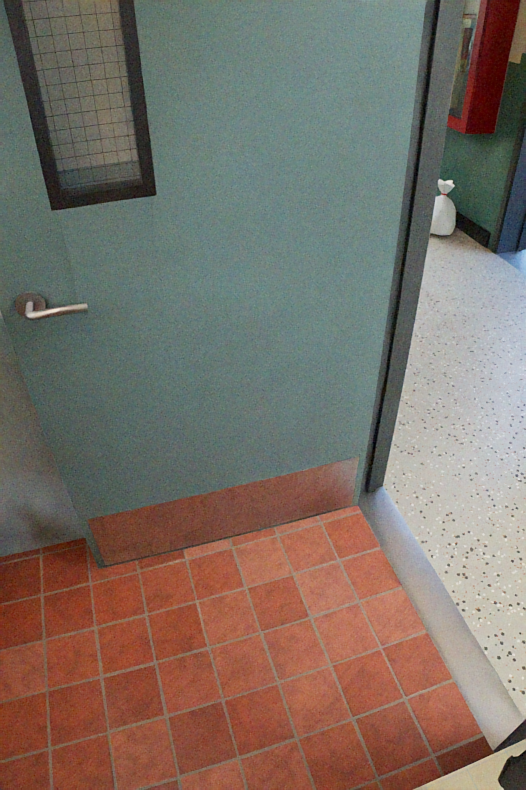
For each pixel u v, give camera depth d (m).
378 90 1.012
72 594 1.645
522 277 3.181
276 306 1.271
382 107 1.037
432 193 1.259
